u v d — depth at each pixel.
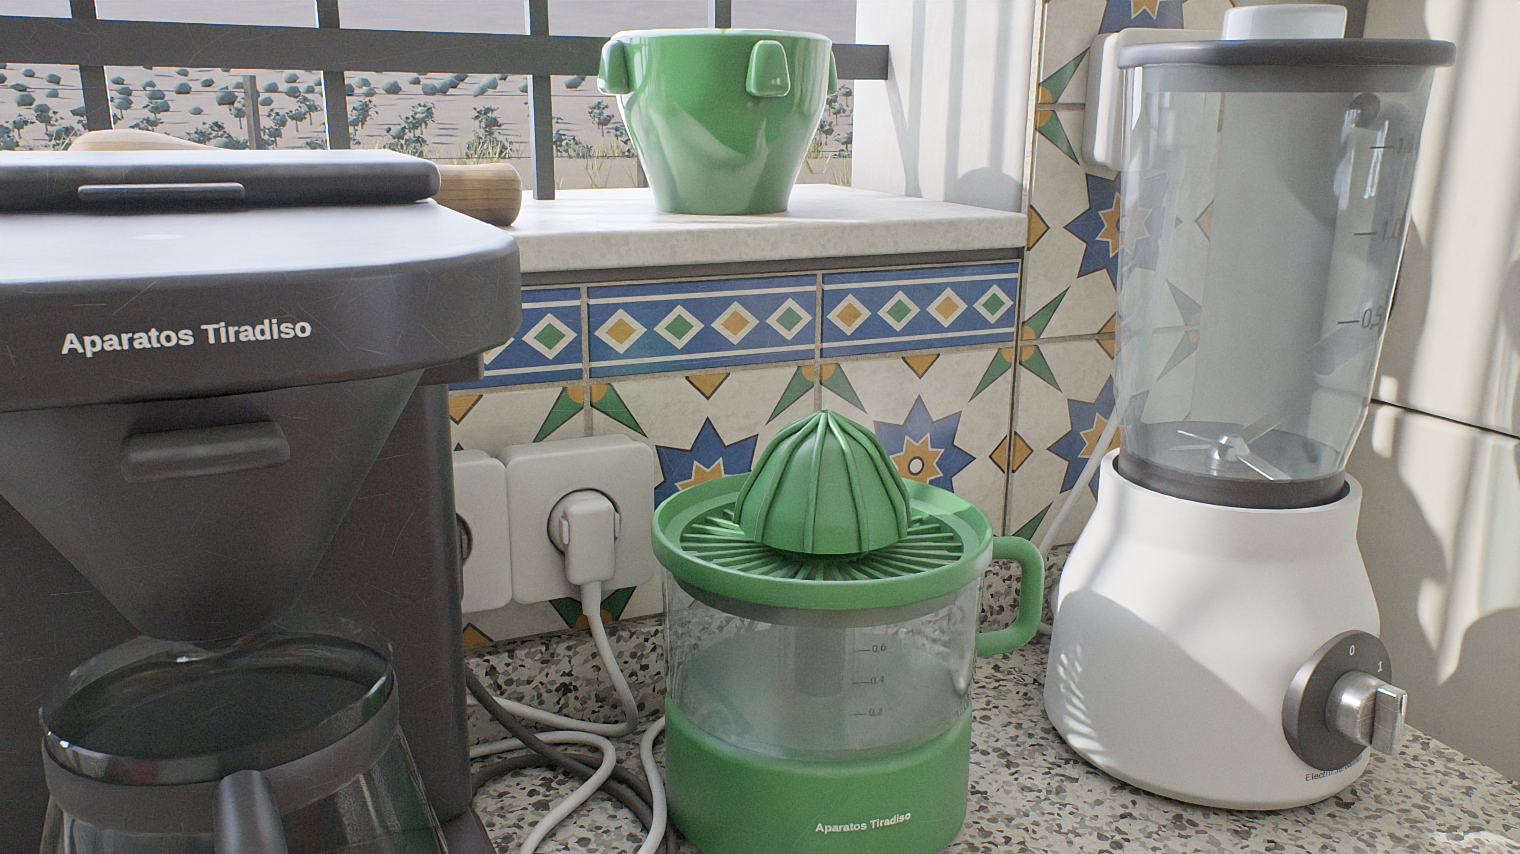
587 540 0.625
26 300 0.272
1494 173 0.706
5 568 0.433
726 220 0.688
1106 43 0.720
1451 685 0.764
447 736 0.523
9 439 0.300
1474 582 0.743
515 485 0.619
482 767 0.656
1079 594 0.651
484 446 0.641
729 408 0.694
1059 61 0.727
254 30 0.704
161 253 0.317
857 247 0.696
